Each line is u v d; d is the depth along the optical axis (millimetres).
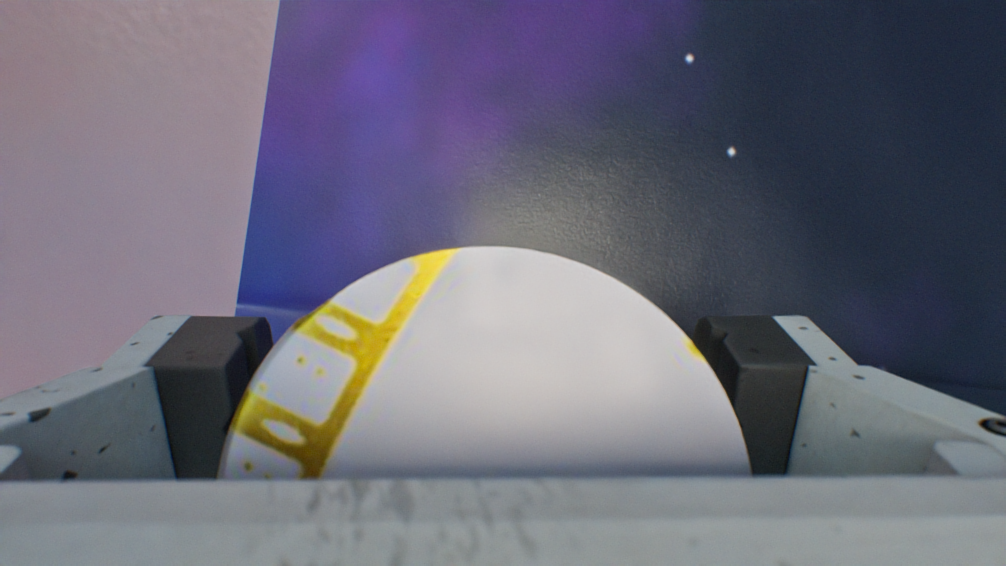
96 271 125
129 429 77
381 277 76
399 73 128
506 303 77
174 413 82
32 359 124
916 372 127
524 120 128
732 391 84
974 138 130
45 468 70
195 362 80
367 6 129
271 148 127
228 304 125
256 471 75
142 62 128
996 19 132
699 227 128
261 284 125
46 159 126
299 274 125
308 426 75
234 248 126
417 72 128
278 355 76
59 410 70
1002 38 132
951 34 131
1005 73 131
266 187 126
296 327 76
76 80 127
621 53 130
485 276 77
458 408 76
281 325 125
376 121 128
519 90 129
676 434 76
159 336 86
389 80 128
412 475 75
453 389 76
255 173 126
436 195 127
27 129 126
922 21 131
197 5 129
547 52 129
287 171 127
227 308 125
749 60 130
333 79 128
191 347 84
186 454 84
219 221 126
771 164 129
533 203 127
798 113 130
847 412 78
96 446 74
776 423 85
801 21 131
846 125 130
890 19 131
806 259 128
